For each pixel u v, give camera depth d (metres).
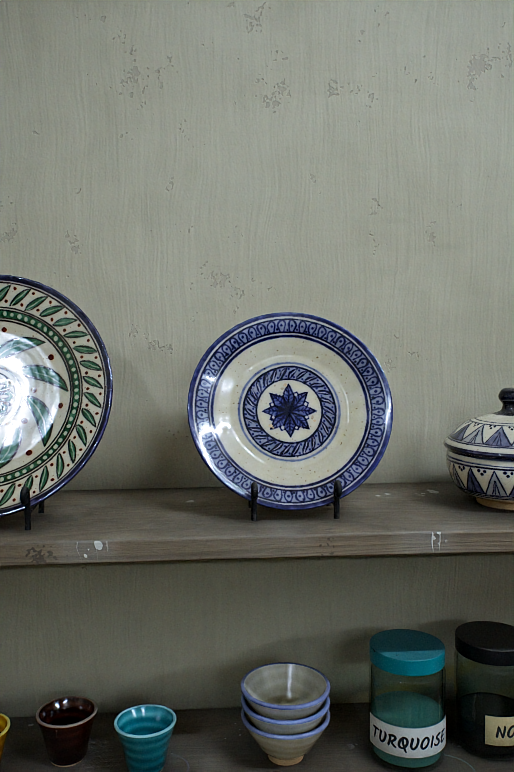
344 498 0.811
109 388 0.731
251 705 0.771
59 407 0.743
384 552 0.688
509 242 0.870
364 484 0.875
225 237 0.850
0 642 0.876
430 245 0.865
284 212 0.851
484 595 0.908
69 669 0.884
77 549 0.670
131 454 0.866
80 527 0.709
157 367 0.858
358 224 0.858
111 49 0.823
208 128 0.837
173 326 0.855
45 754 0.806
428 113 0.851
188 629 0.889
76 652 0.883
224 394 0.758
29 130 0.826
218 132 0.838
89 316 0.848
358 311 0.867
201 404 0.745
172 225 0.845
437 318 0.873
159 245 0.846
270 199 0.849
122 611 0.882
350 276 0.862
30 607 0.875
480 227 0.867
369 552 0.687
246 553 0.680
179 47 0.828
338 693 0.908
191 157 0.839
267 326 0.771
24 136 0.826
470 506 0.774
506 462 0.727
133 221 0.842
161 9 0.823
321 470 0.743
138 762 0.757
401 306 0.869
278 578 0.890
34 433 0.735
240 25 0.829
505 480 0.730
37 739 0.835
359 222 0.857
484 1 0.844
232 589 0.888
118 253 0.844
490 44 0.848
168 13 0.824
